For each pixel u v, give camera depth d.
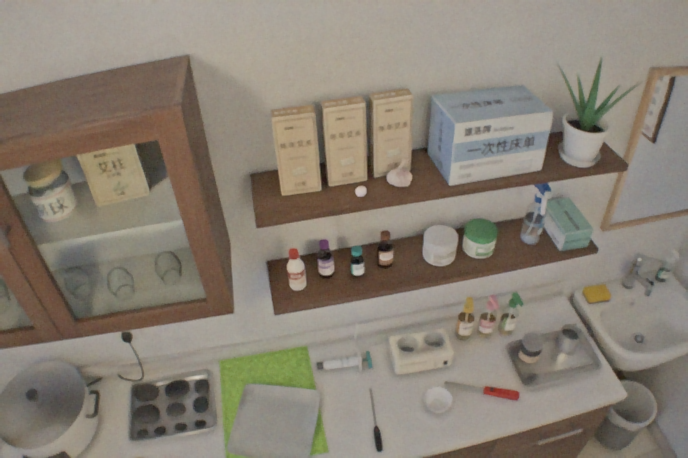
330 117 1.136
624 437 2.157
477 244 1.460
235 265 1.513
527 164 1.258
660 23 1.249
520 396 1.601
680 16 1.243
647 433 2.295
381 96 1.154
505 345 1.758
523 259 1.480
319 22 1.099
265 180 1.289
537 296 1.901
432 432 1.527
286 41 1.112
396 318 1.801
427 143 1.370
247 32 1.080
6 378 1.639
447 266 1.473
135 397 1.616
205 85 1.139
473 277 1.453
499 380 1.652
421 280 1.437
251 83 1.161
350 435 1.533
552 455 1.824
